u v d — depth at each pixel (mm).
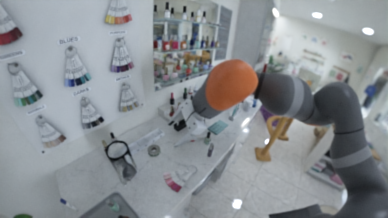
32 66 230
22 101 223
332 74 3777
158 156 578
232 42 1209
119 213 335
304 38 4104
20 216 146
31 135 277
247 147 1794
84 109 427
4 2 106
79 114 427
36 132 292
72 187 361
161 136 680
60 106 352
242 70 298
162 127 751
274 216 471
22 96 221
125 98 567
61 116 365
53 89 313
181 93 937
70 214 274
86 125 452
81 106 424
